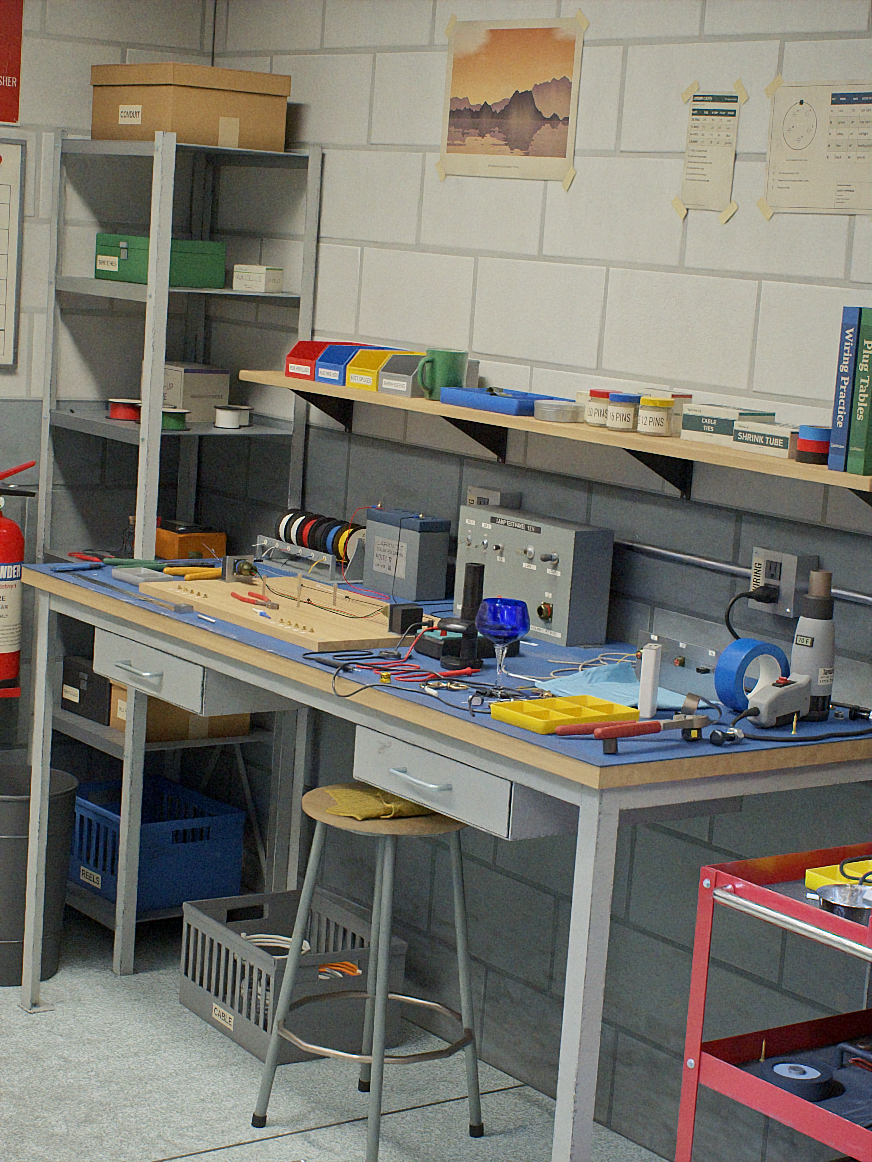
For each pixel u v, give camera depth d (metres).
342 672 3.790
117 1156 4.084
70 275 5.246
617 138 4.251
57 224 5.148
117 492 5.408
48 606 4.649
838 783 3.598
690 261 4.103
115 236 5.110
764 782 3.501
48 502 5.278
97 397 5.338
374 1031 4.073
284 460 5.187
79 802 5.242
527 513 4.350
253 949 4.595
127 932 5.026
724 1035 4.101
